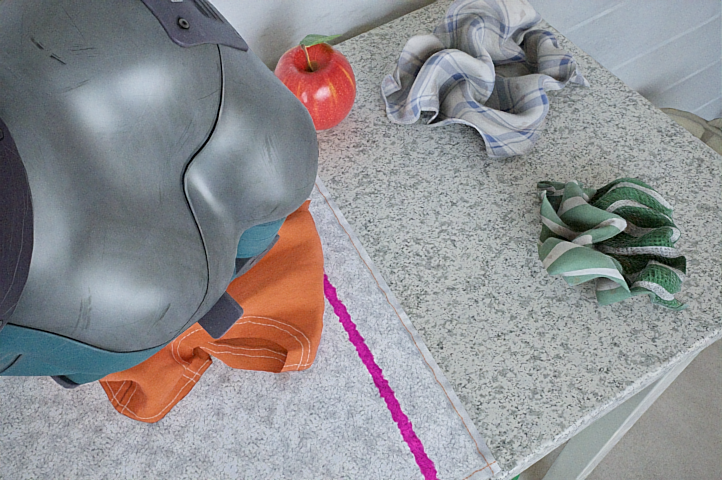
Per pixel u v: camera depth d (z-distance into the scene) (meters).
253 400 0.486
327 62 0.600
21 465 0.464
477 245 0.566
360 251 0.559
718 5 1.190
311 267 0.528
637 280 0.516
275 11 0.676
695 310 0.527
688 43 1.231
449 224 0.579
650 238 0.534
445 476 0.452
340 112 0.616
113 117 0.166
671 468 1.321
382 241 0.570
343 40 0.754
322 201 0.591
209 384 0.493
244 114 0.191
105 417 0.481
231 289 0.529
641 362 0.502
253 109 0.193
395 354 0.504
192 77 0.172
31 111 0.152
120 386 0.492
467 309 0.530
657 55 1.199
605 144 0.629
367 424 0.474
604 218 0.540
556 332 0.517
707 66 1.353
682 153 0.620
